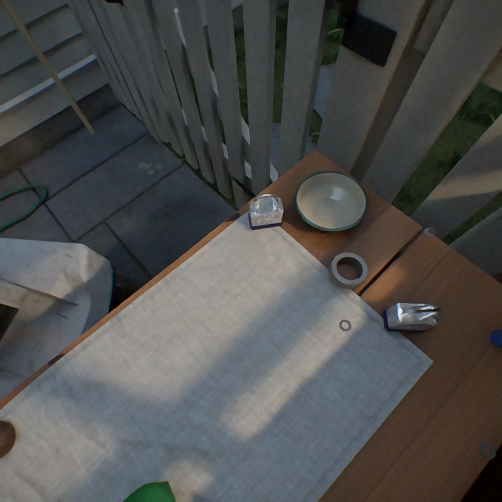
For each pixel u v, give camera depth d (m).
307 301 0.346
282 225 0.390
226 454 0.291
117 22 0.917
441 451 0.283
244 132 0.825
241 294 0.355
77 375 0.330
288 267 0.364
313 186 0.394
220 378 0.319
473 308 0.333
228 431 0.299
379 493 0.273
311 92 0.512
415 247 0.366
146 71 0.997
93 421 0.310
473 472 0.275
